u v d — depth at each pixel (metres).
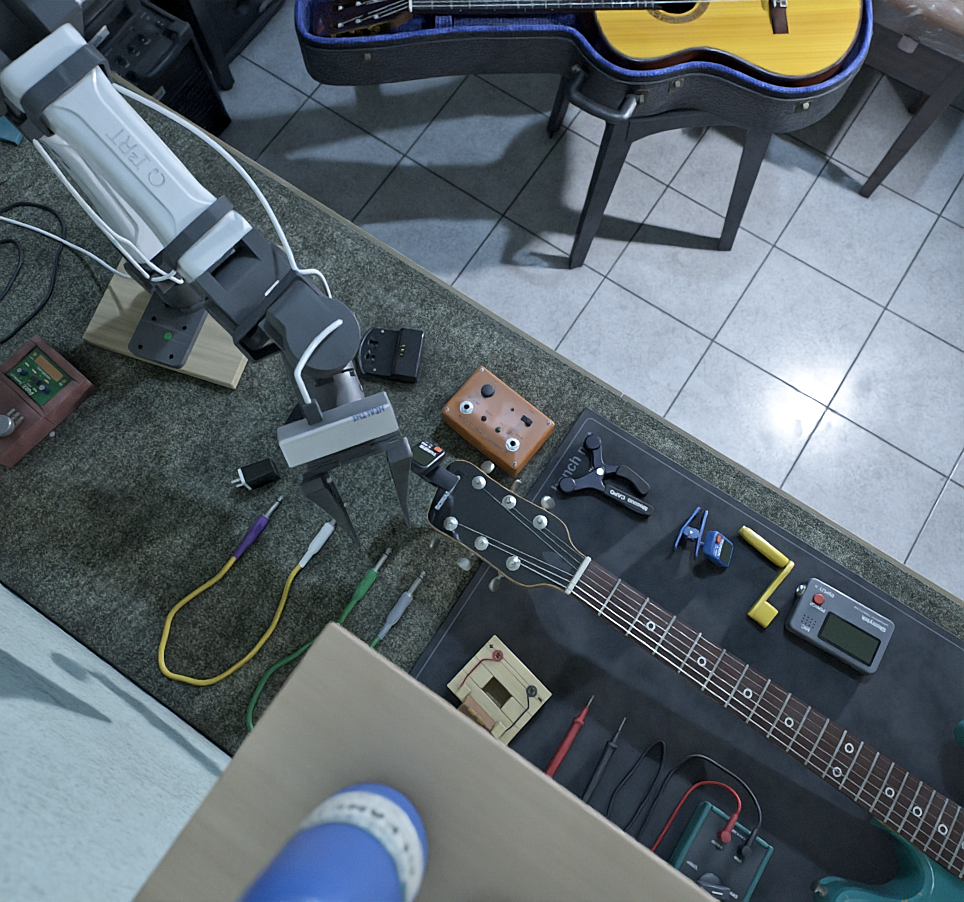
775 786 0.853
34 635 0.807
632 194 1.986
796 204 1.981
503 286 1.911
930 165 2.016
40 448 0.951
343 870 0.241
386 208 1.967
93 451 0.951
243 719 0.868
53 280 1.009
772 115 1.431
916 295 1.915
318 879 0.226
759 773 0.856
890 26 1.590
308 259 1.026
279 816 0.381
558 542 0.804
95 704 0.730
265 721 0.393
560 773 0.853
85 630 0.893
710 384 1.846
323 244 1.033
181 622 0.897
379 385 0.979
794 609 0.890
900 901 0.757
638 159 2.013
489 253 1.936
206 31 1.876
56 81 0.572
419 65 1.467
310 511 0.933
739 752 0.862
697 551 0.899
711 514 0.934
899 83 2.084
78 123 0.585
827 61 1.387
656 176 2.000
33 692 0.658
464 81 2.073
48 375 0.943
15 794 0.484
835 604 0.888
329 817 0.298
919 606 0.911
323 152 2.008
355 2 1.446
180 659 0.885
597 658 0.887
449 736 0.392
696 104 1.476
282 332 0.625
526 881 0.375
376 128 2.030
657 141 2.029
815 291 1.915
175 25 1.730
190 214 0.625
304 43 1.417
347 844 0.265
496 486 0.831
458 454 0.955
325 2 1.456
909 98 2.071
